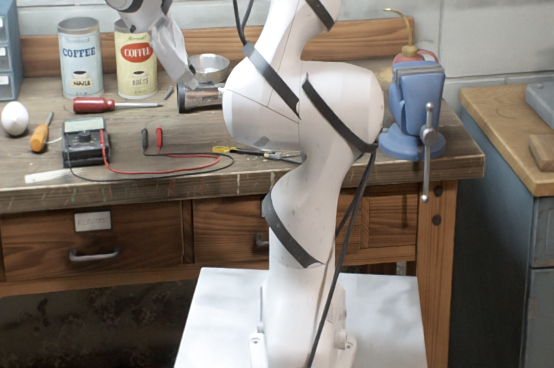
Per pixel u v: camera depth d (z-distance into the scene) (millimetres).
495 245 2383
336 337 1447
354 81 1361
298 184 1415
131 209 1948
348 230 1403
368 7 2501
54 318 2653
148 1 1825
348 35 2492
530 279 2172
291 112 1362
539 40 2597
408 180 1977
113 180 1889
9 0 2301
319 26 1400
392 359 1506
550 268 2170
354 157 1396
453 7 2534
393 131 2008
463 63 2587
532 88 2459
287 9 1374
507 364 2341
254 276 1725
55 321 2656
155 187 1905
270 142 1391
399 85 1969
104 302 2658
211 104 2206
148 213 1956
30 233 1934
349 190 2002
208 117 2178
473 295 2576
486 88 2579
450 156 1977
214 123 2146
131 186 1898
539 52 2607
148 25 1848
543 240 2141
